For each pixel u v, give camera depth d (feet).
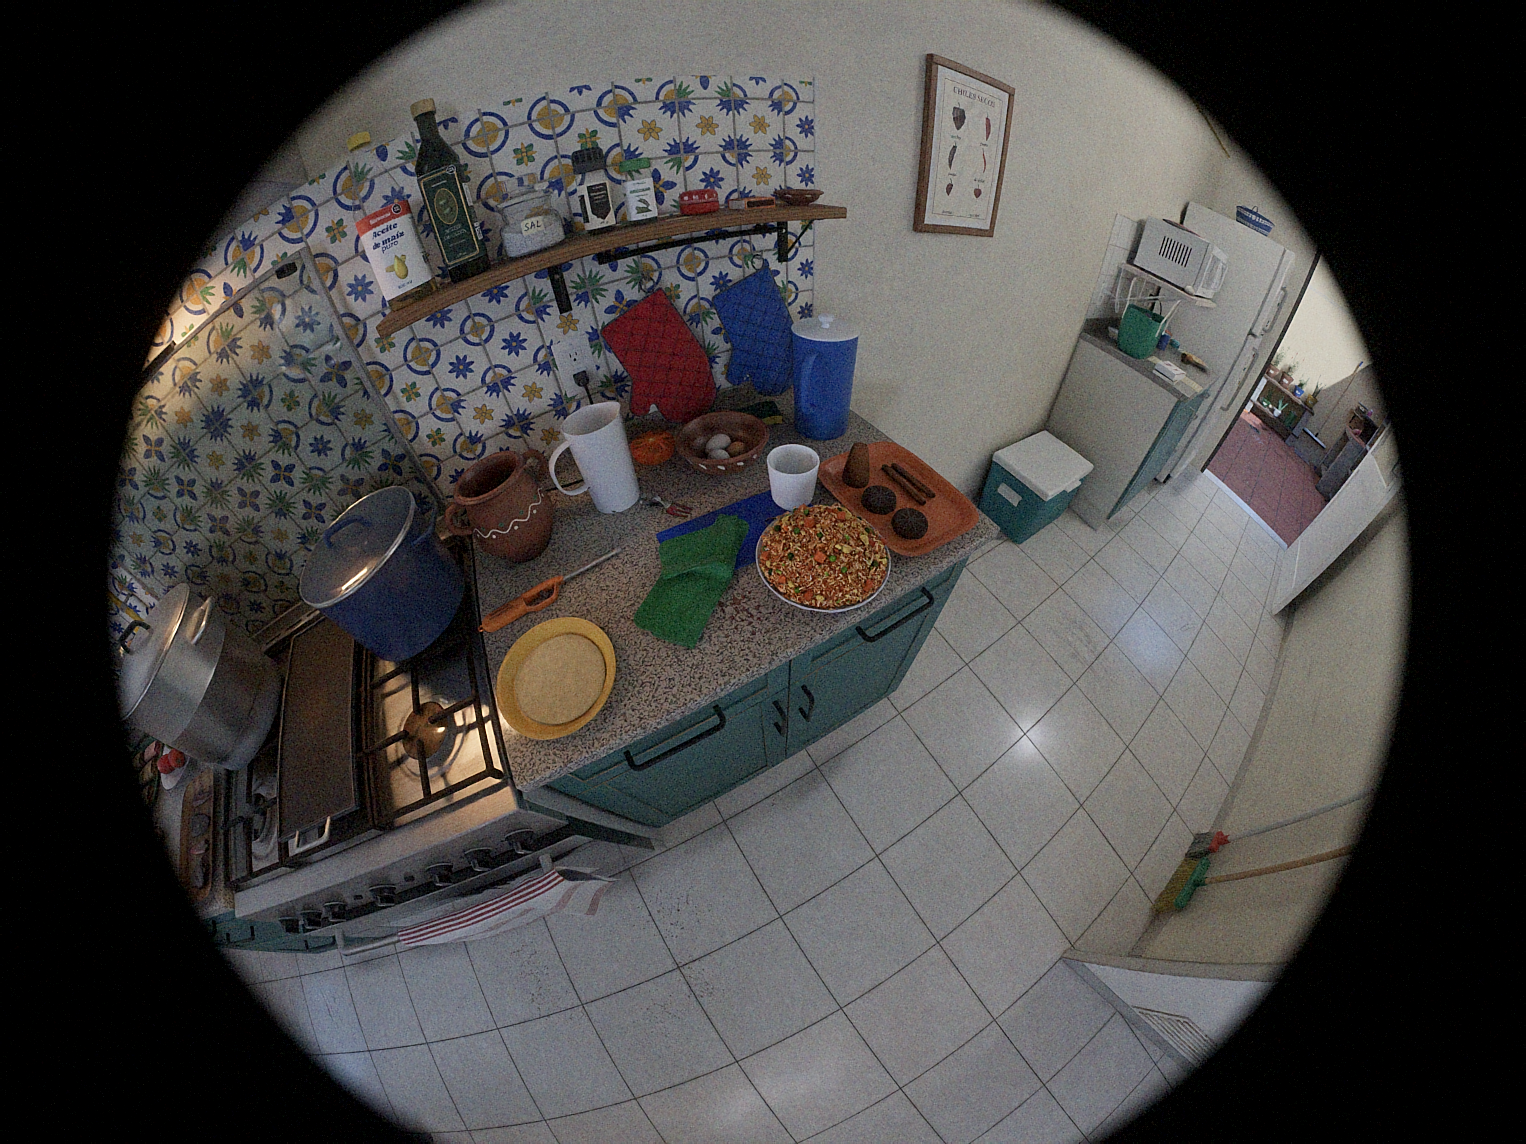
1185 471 7.422
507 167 1.300
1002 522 6.169
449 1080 1.978
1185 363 4.647
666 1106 2.181
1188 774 3.654
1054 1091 1.827
